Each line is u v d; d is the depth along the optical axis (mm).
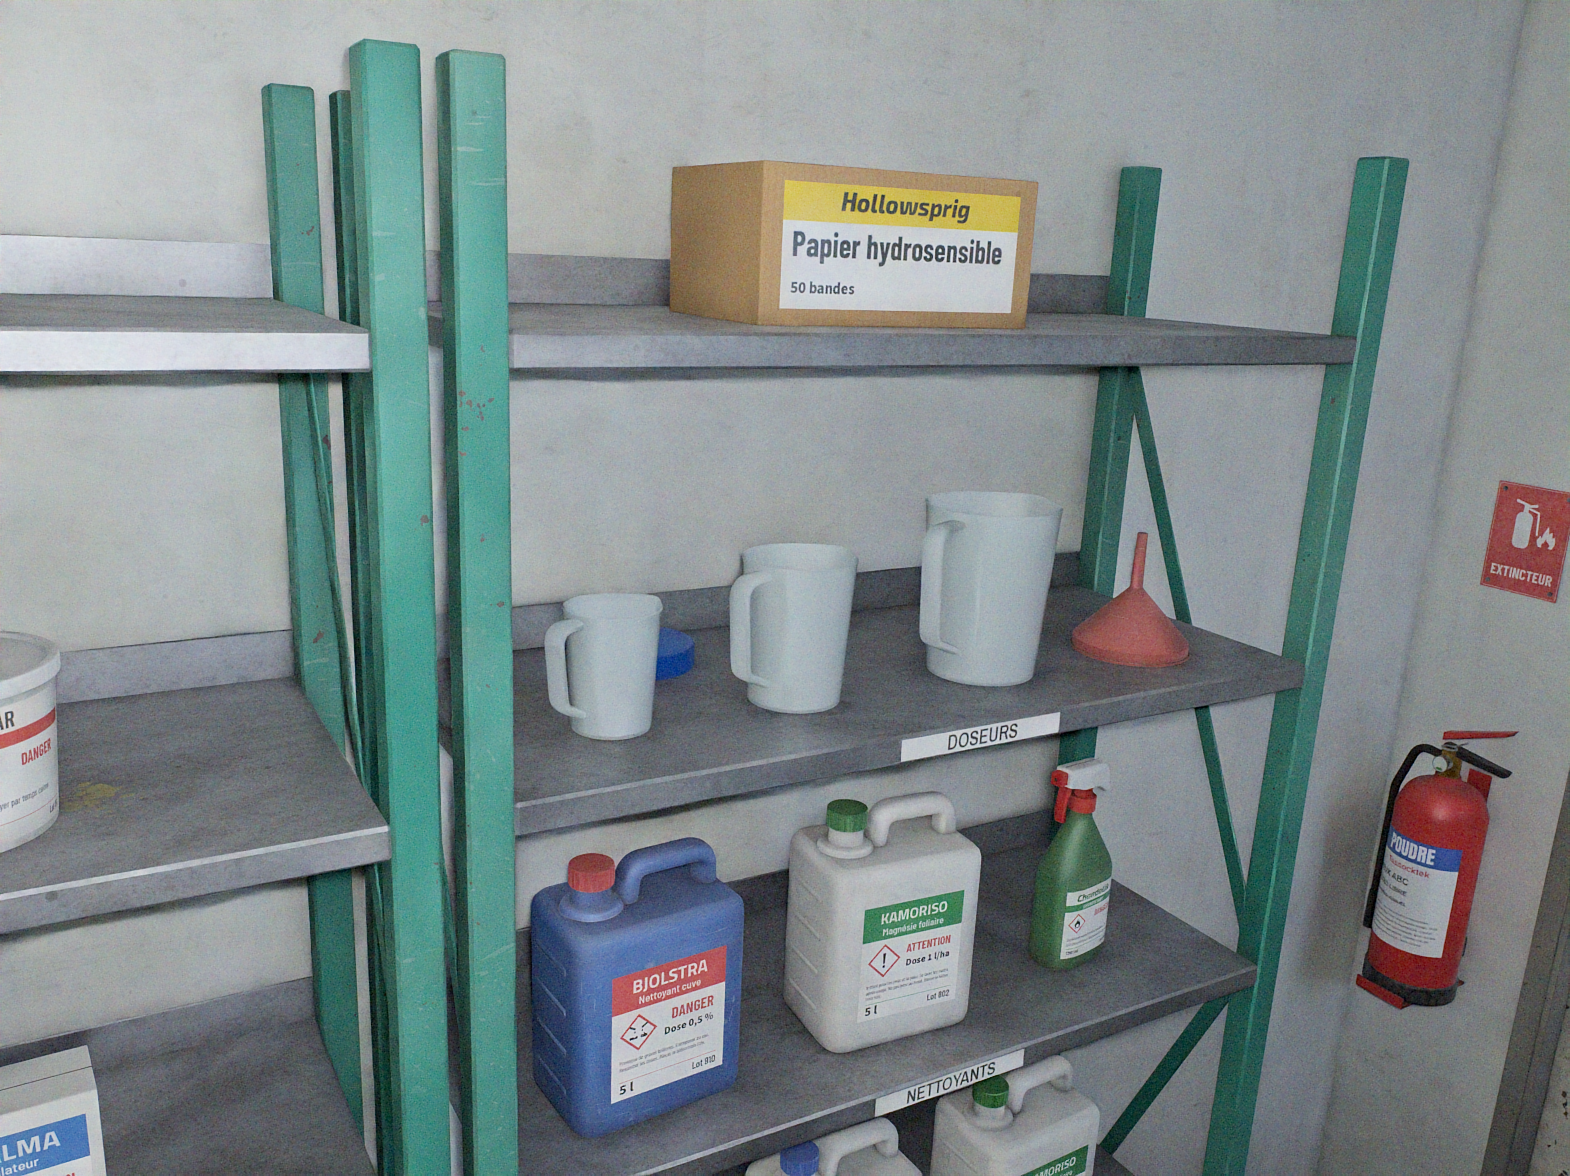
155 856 949
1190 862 2182
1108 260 1765
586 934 1220
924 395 1669
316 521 1278
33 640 1002
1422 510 2258
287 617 1338
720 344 1050
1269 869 1616
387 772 1006
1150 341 1283
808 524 1629
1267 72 1823
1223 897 2252
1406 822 2195
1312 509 1511
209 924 1378
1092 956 1631
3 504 1186
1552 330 2075
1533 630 2148
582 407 1441
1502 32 2049
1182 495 1951
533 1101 1323
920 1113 1982
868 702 1340
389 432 936
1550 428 2092
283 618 1337
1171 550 1729
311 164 1195
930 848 1428
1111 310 1757
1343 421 1464
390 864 1029
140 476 1237
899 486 1685
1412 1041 2418
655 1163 1242
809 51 1470
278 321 948
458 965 1113
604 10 1344
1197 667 1506
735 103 1441
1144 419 1748
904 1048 1439
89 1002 1336
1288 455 2048
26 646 993
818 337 1094
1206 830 2182
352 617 1372
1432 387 2186
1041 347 1216
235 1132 1258
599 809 1103
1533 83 2064
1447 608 2276
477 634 1008
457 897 1094
